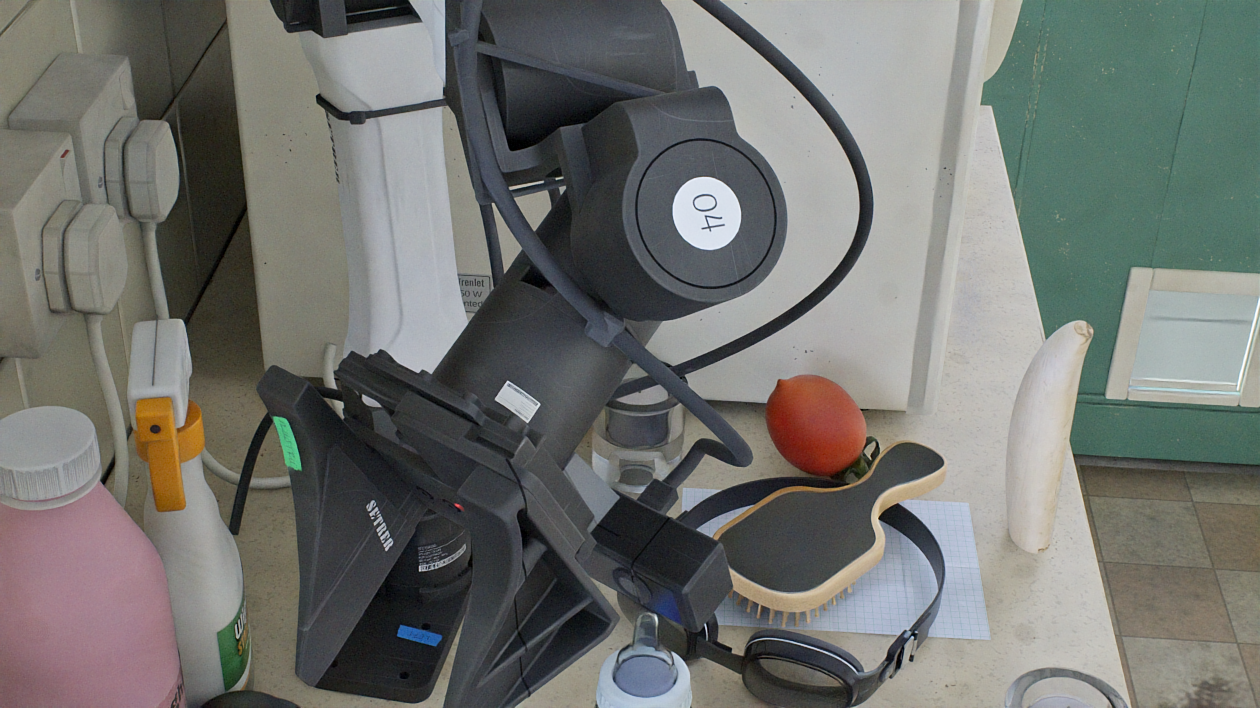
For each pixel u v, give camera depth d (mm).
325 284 1147
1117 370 2606
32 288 879
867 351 1146
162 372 821
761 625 1018
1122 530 2555
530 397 609
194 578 886
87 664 741
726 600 1035
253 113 1084
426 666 970
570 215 635
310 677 656
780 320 876
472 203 1107
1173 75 2359
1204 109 2382
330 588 648
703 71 1048
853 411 1099
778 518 1047
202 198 1299
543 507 567
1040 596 1044
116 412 959
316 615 646
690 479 1132
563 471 660
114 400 956
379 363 598
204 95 1290
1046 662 998
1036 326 1294
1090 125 2406
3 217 852
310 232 1127
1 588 731
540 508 565
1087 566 1069
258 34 1056
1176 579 2467
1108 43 2341
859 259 1109
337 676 962
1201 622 2393
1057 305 2561
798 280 1121
